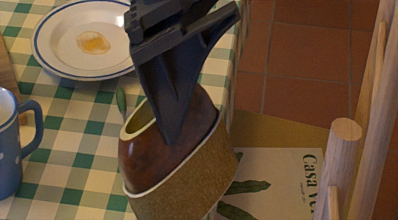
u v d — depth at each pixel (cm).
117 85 128.8
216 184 84.9
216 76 129.9
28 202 111.4
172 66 79.3
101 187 113.1
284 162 162.5
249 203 154.9
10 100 111.8
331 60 269.9
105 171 115.3
